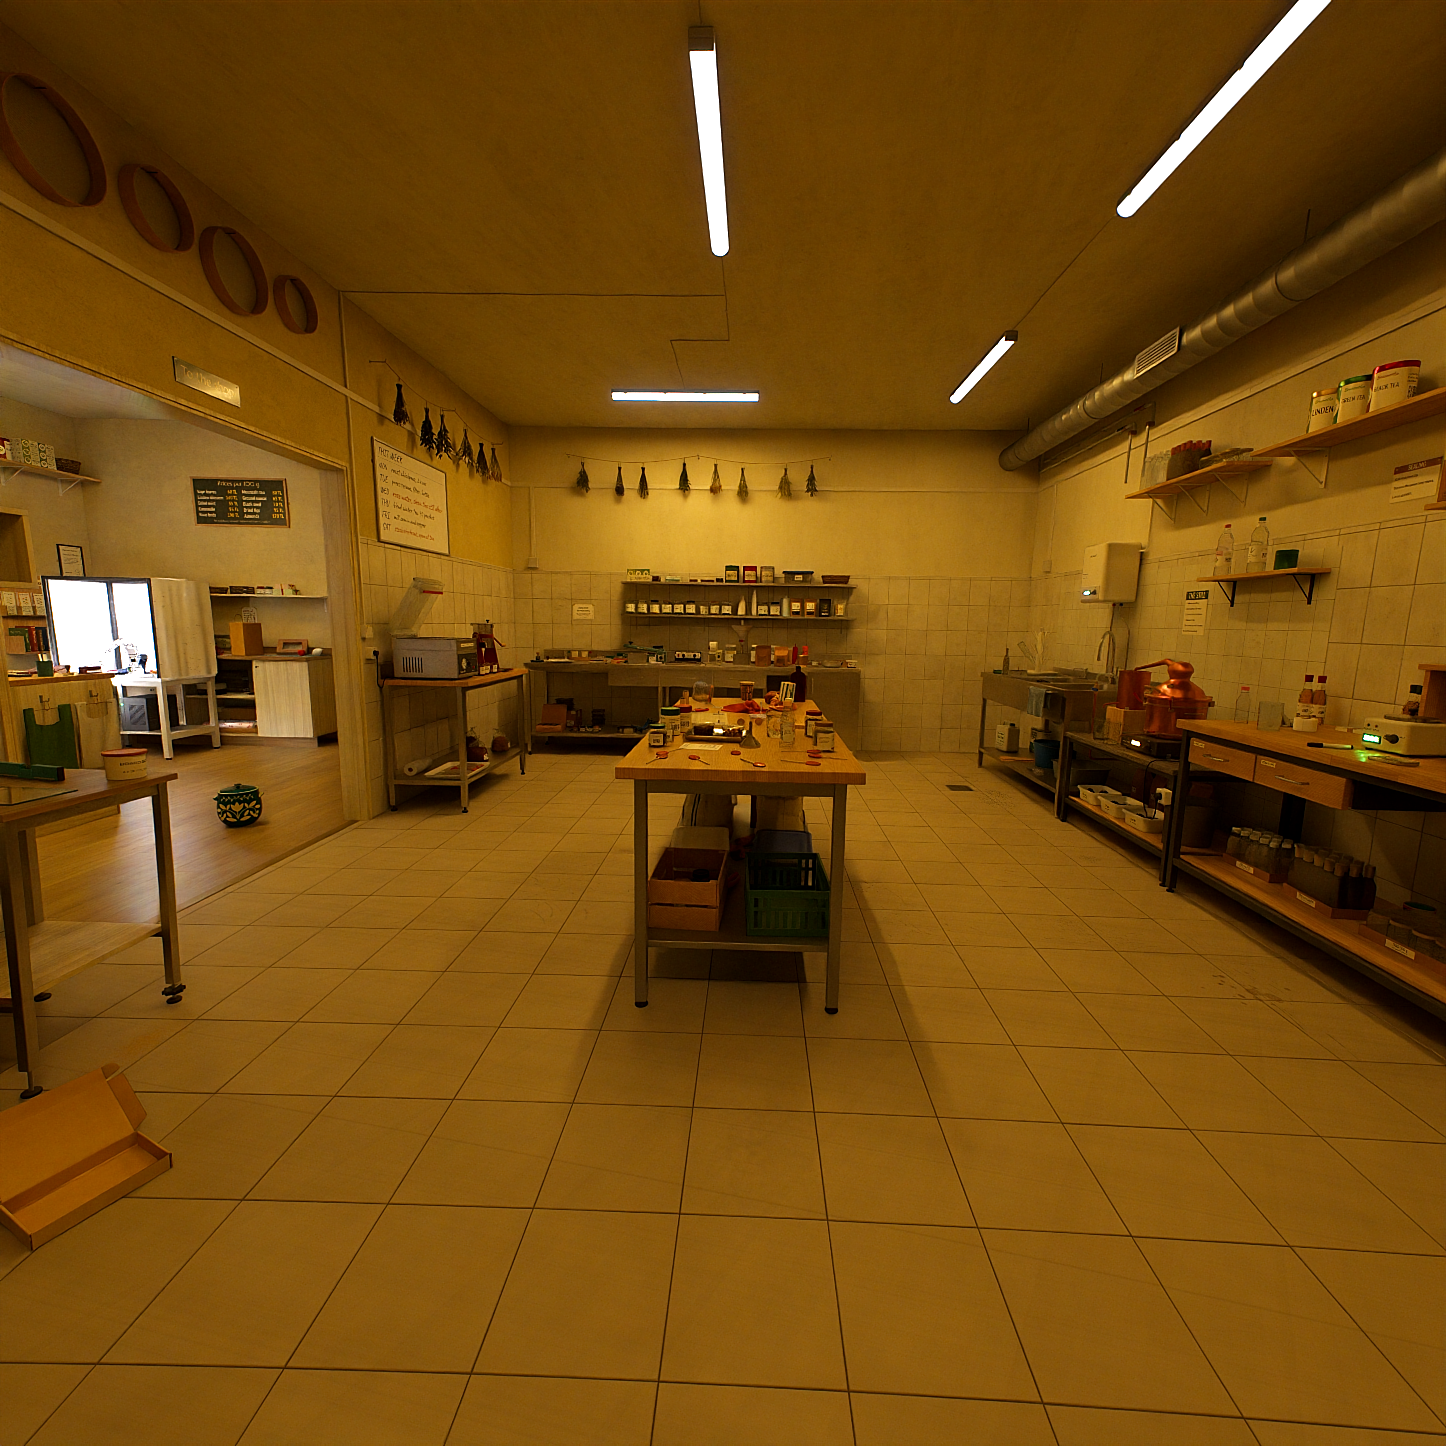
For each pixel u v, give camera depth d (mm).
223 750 6539
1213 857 3372
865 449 6635
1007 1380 1217
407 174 2942
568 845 3970
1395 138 2673
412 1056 2059
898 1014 2318
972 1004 2386
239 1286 1365
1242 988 2537
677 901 2409
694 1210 1541
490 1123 1793
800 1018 2282
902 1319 1315
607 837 4126
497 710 6570
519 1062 2037
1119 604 4998
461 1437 1122
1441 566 2768
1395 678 2947
